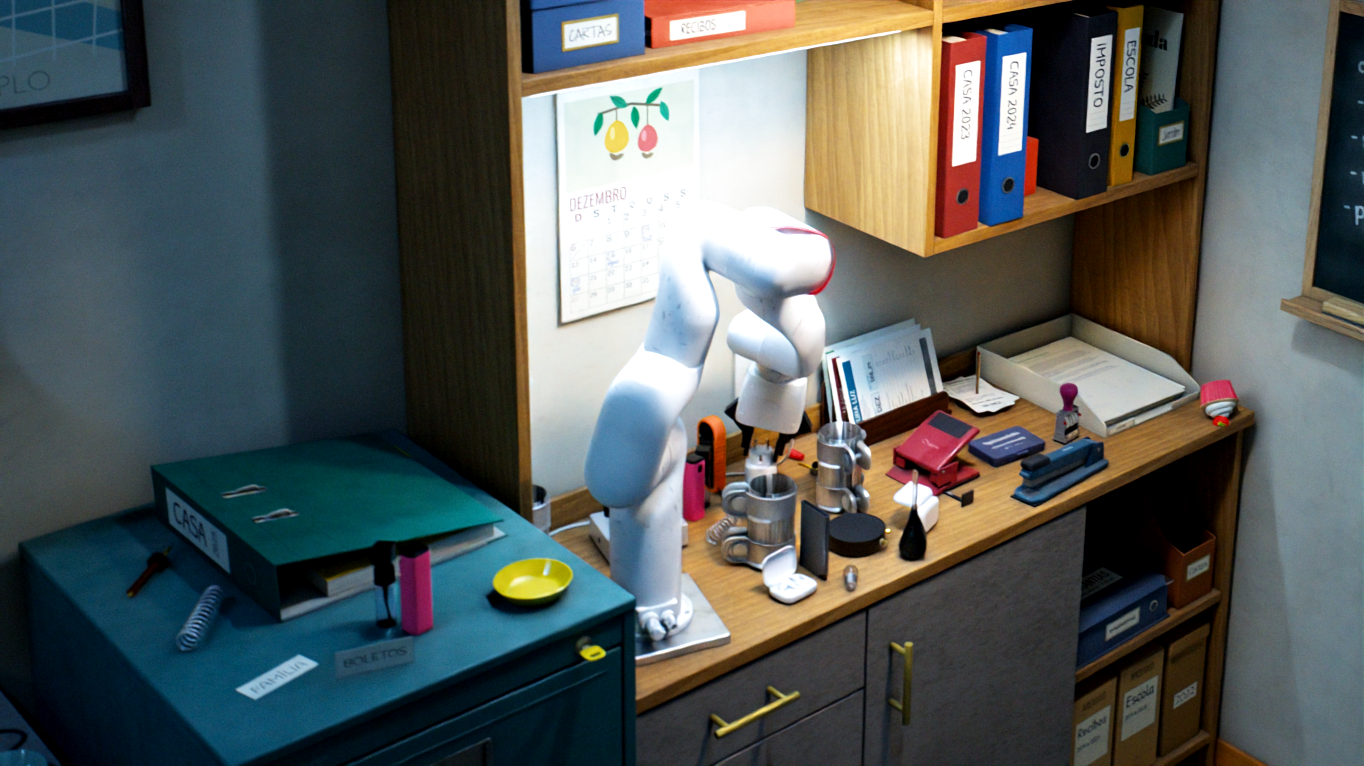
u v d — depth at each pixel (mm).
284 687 1937
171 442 2301
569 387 2736
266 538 2085
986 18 2940
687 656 2468
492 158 2259
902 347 3169
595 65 2305
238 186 2290
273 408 2393
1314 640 3343
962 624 2837
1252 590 3427
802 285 2443
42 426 2179
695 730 2464
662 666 2442
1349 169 3107
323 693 1931
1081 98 3009
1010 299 3444
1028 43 2874
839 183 2927
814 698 2625
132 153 2185
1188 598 3369
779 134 2929
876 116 2838
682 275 2351
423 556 2027
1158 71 3263
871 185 2874
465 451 2436
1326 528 3281
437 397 2465
